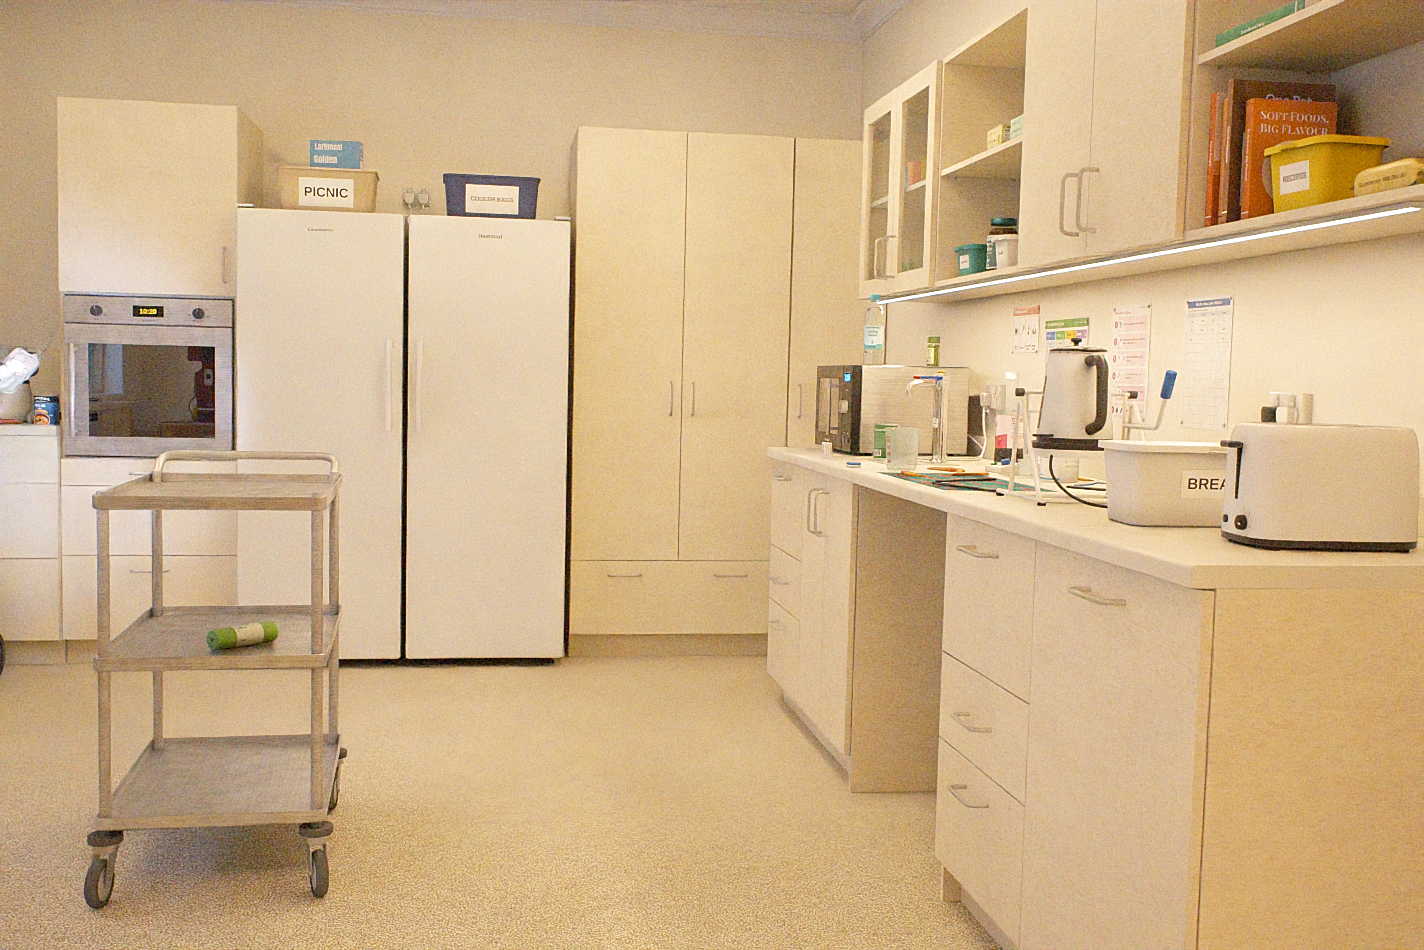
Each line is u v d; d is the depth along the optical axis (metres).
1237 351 2.977
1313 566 1.938
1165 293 3.299
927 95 4.486
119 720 4.435
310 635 3.302
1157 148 2.681
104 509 2.870
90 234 5.094
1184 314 3.207
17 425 5.104
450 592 5.292
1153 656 2.058
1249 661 1.934
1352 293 2.580
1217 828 1.947
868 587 3.810
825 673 4.067
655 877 3.165
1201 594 1.921
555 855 3.293
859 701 3.832
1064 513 2.627
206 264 5.163
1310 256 2.714
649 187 5.446
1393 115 2.437
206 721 4.449
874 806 3.731
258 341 5.116
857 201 5.574
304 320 5.134
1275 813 1.959
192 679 5.035
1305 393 2.698
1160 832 2.029
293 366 5.141
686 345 5.516
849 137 6.079
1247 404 2.934
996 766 2.688
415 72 5.784
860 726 3.838
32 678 4.989
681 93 5.955
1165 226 2.645
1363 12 2.197
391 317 5.180
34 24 5.550
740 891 3.092
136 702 4.675
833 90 6.052
